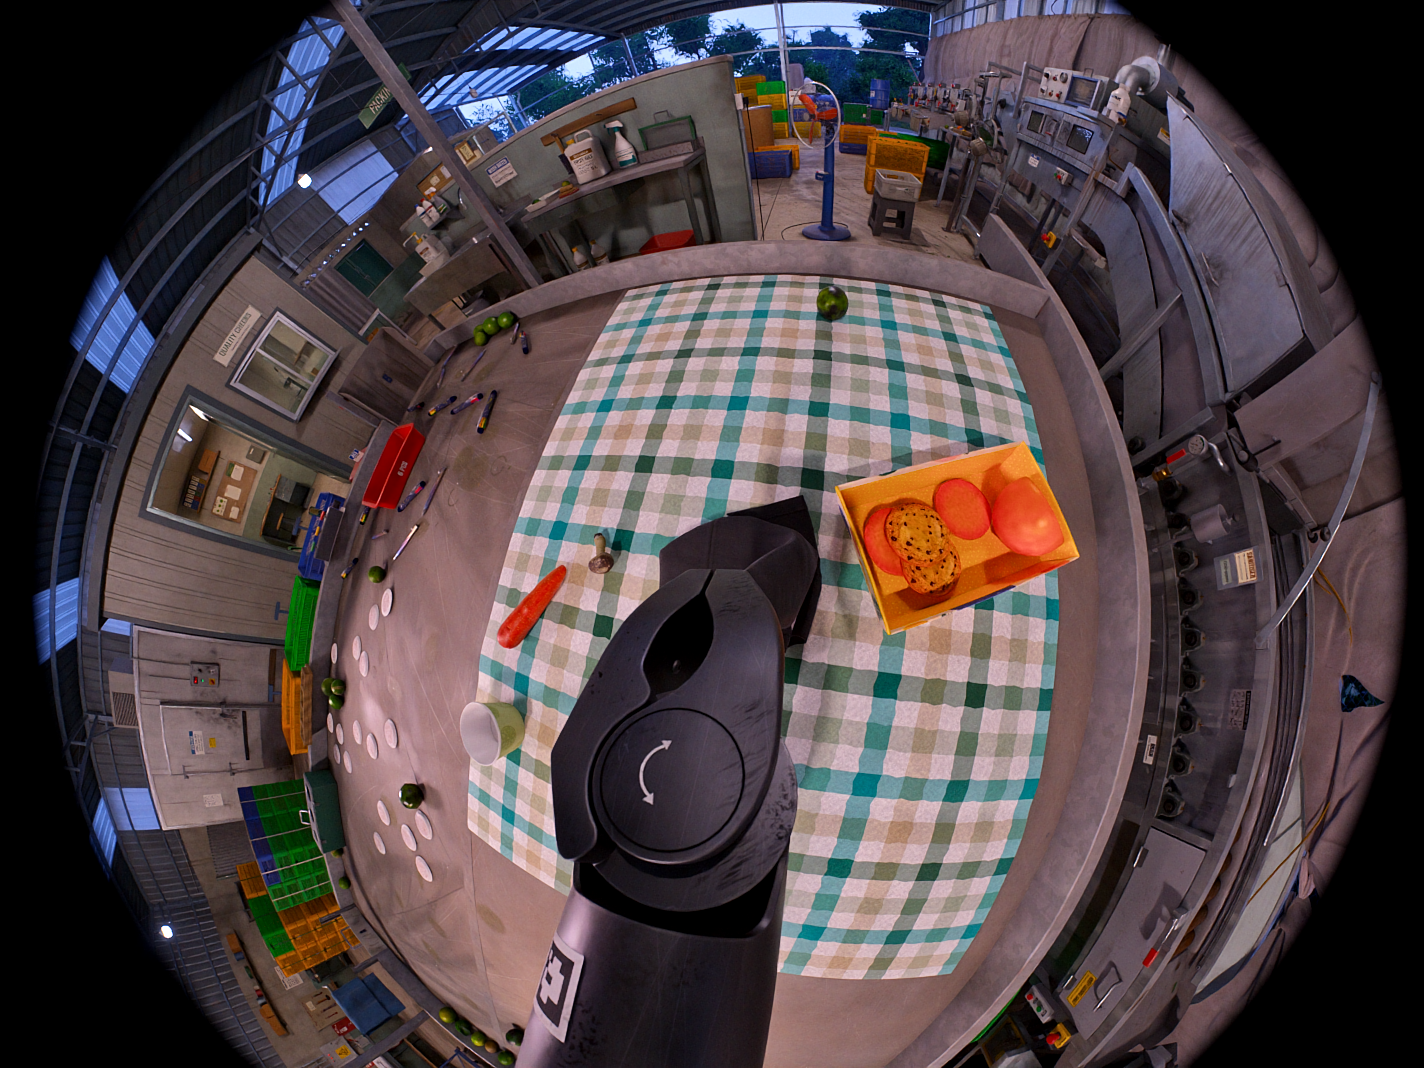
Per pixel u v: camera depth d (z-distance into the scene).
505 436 0.528
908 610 0.317
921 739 0.280
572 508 0.437
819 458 0.380
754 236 1.319
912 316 0.415
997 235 0.411
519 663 0.391
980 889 0.202
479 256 1.029
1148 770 0.305
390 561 0.541
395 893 0.328
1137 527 0.206
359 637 0.521
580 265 1.308
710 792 0.059
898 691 0.299
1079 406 0.299
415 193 1.865
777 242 0.442
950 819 0.245
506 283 1.646
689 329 0.493
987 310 0.393
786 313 0.458
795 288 0.476
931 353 0.390
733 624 0.104
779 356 0.431
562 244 1.375
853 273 0.464
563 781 0.062
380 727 0.440
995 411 0.347
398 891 0.329
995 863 0.208
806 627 0.317
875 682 0.307
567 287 0.586
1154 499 0.446
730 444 0.409
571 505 0.438
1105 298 0.961
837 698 0.311
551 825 0.328
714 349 0.464
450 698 0.413
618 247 1.430
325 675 0.527
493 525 0.473
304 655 0.955
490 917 0.296
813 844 0.270
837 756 0.293
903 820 0.258
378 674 0.473
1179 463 0.323
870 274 0.453
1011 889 0.190
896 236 1.479
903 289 0.437
